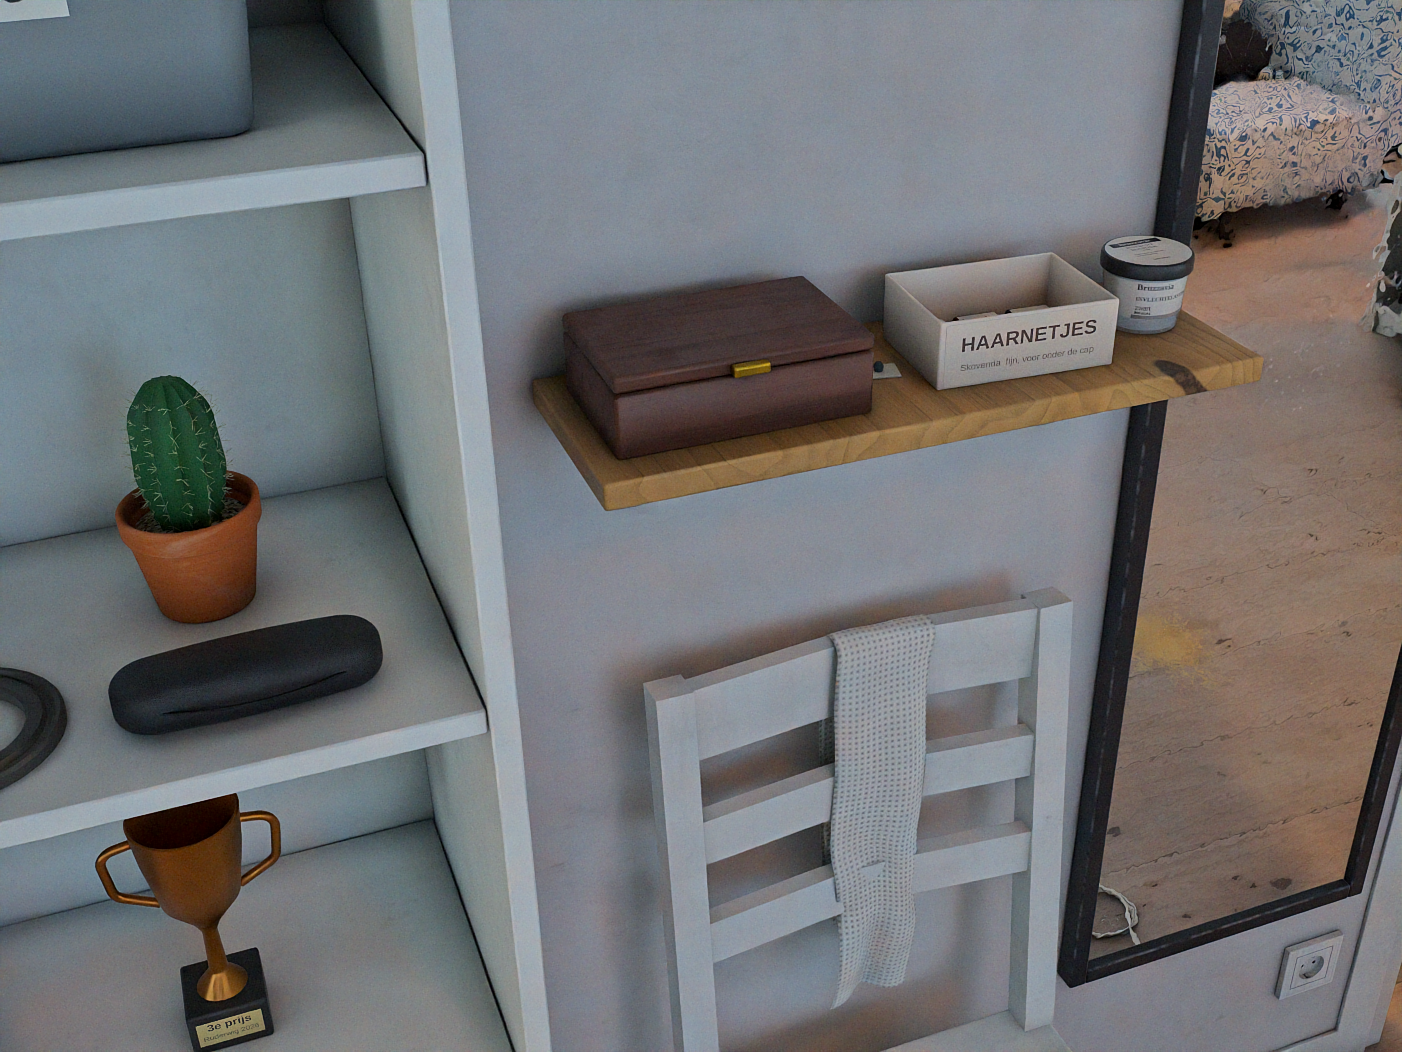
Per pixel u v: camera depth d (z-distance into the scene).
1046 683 1.453
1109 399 1.198
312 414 1.153
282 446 1.157
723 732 1.359
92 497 1.123
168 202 0.734
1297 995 2.041
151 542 0.976
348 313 1.127
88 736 0.921
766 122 1.196
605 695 1.399
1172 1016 1.960
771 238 1.244
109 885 1.075
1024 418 1.177
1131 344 1.261
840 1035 1.741
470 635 0.945
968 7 1.212
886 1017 1.756
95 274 1.051
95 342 1.072
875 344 1.270
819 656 1.372
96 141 0.768
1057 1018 1.874
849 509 1.400
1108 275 1.272
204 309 1.089
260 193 0.747
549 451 1.262
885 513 1.417
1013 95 1.263
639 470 1.089
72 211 0.720
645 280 1.222
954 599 1.497
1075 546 1.521
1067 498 1.488
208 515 1.000
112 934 1.251
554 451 1.263
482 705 0.941
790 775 1.527
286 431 1.152
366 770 1.320
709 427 1.116
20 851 1.236
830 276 1.280
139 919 1.265
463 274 0.799
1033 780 1.496
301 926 1.255
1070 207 1.334
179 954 1.230
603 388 1.099
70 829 0.872
